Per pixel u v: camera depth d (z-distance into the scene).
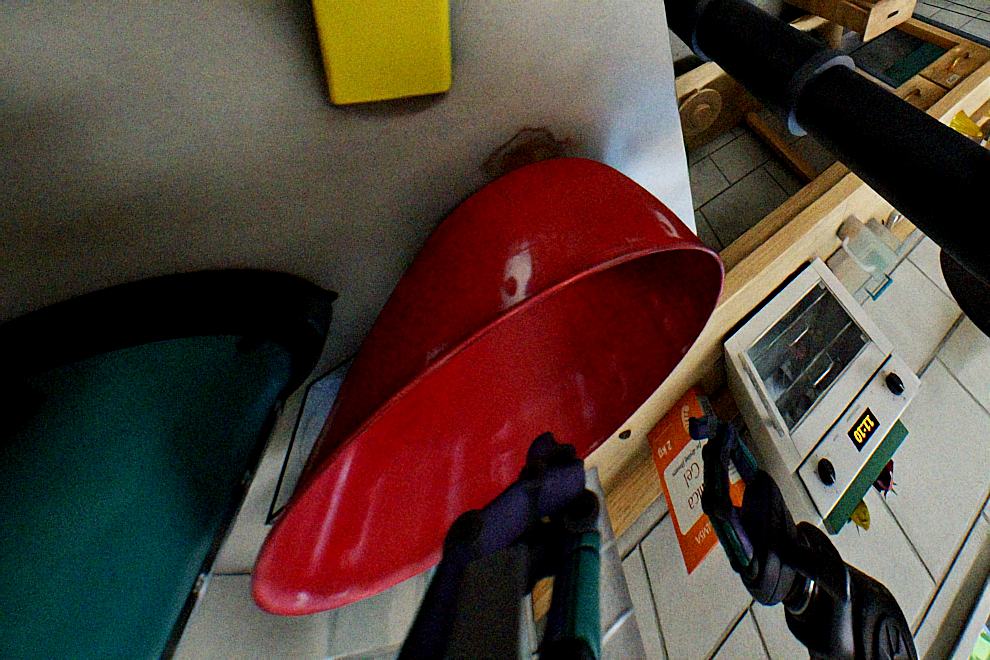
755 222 1.459
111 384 0.175
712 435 0.276
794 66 0.365
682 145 0.432
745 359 0.774
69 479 0.152
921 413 0.964
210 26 0.176
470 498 0.249
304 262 0.249
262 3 0.182
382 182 0.254
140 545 0.153
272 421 0.216
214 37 0.178
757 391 0.728
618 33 0.310
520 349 0.323
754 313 0.913
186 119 0.185
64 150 0.167
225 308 0.218
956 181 0.249
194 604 0.165
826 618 0.234
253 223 0.222
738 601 0.765
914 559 0.783
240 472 0.193
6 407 0.153
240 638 0.324
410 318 0.178
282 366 0.228
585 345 0.336
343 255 0.262
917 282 1.219
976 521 0.814
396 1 0.186
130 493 0.158
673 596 0.779
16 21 0.146
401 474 0.232
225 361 0.203
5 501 0.143
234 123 0.196
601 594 0.602
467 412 0.278
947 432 0.930
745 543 0.241
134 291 0.198
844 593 0.214
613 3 0.295
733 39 0.438
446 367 0.283
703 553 0.703
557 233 0.205
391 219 0.270
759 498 0.264
